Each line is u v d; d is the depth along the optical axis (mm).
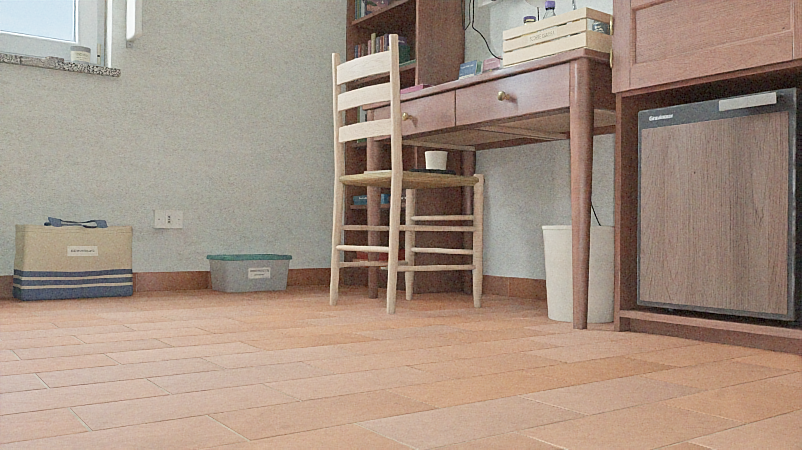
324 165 3480
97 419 975
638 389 1198
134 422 962
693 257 1732
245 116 3245
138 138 2973
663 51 1788
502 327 1966
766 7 1579
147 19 2993
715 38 1675
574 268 1952
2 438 883
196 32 3113
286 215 3363
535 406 1073
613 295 2114
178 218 3038
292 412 1023
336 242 2504
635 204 1939
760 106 1604
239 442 881
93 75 2872
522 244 2875
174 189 3060
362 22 3431
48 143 2778
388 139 2708
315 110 3451
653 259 1823
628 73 1862
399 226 2270
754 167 1613
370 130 2345
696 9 1716
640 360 1474
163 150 3033
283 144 3354
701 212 1716
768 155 1587
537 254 2808
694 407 1077
